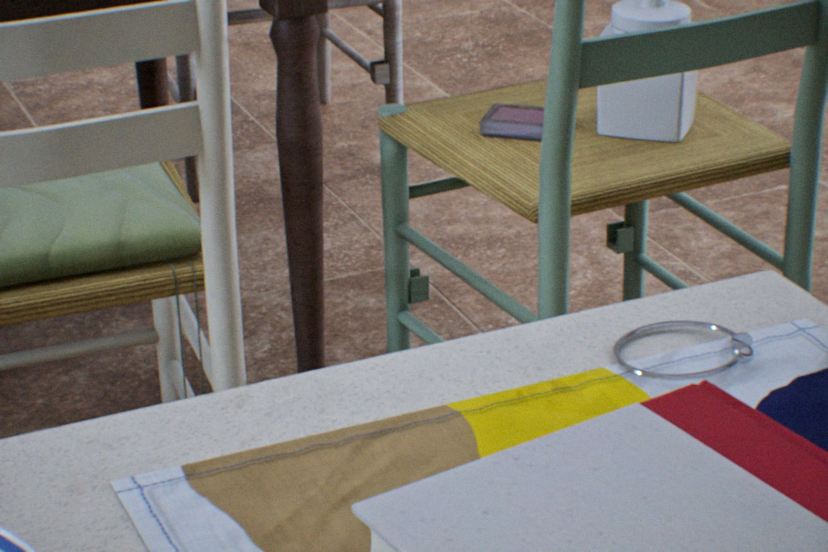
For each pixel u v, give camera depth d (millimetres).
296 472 619
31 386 2589
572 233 3042
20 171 1695
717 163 2115
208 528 589
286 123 2299
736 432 587
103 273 1867
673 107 2152
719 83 3723
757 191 3194
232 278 1848
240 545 579
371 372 686
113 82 3811
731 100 3627
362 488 609
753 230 3038
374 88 3739
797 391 664
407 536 536
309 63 2274
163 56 1698
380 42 4021
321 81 3629
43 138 1689
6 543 548
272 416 657
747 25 1976
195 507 600
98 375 2616
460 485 561
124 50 1677
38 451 637
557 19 1872
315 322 2429
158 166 2040
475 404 660
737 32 1971
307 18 2247
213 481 615
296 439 640
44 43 1637
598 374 679
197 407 664
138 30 1676
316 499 603
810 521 538
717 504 548
